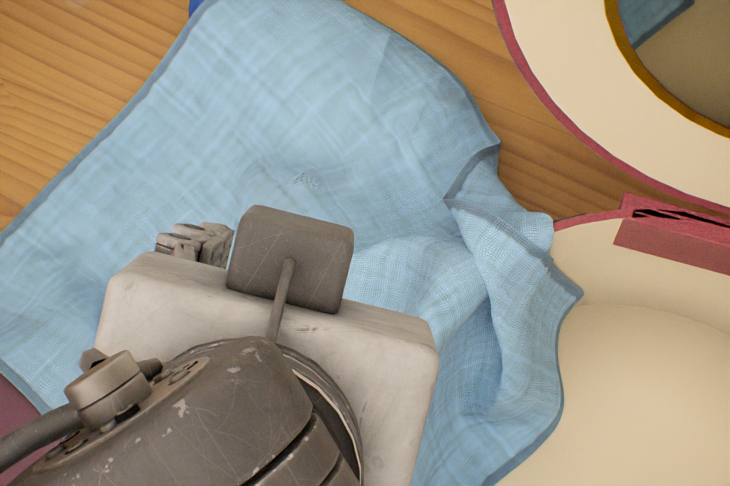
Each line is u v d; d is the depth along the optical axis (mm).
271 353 305
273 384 298
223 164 796
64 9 834
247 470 285
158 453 279
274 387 298
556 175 799
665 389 747
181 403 285
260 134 789
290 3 791
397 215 749
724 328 753
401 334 406
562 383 740
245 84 786
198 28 793
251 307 395
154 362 361
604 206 793
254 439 288
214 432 284
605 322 760
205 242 521
